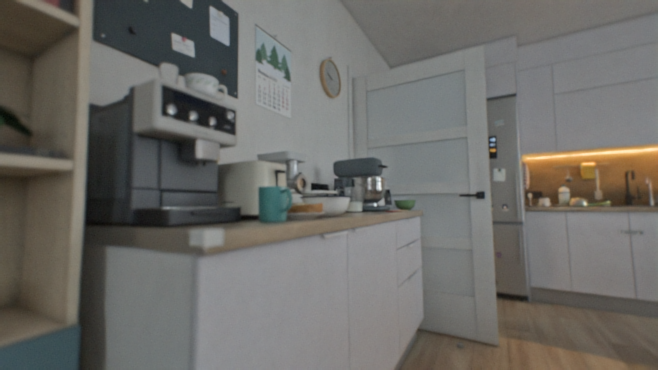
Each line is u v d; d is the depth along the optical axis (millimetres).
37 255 653
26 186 712
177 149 758
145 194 684
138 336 583
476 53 2052
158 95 637
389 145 2338
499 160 2842
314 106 1970
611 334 2091
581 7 2556
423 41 3024
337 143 2246
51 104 662
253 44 1477
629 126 2685
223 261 550
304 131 1849
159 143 720
